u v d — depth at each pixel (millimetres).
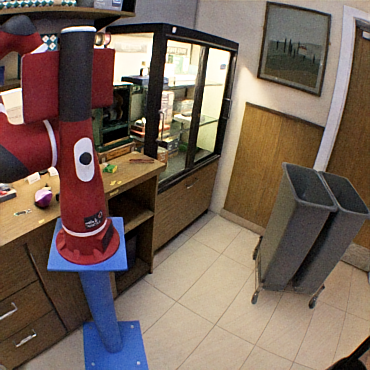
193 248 2032
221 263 1905
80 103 498
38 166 533
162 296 1577
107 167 1166
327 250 1276
